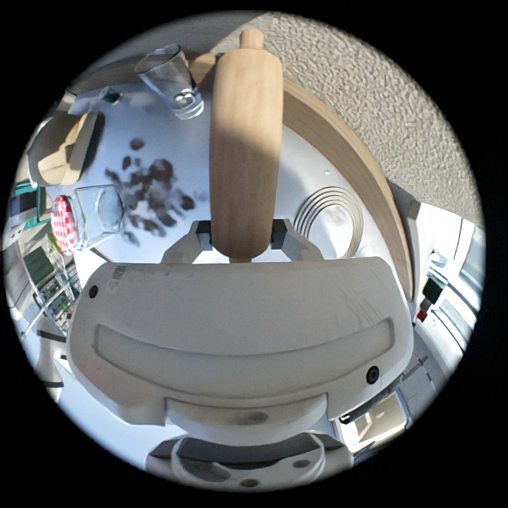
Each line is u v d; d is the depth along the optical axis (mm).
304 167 147
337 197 163
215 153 57
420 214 72
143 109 90
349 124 79
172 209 160
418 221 76
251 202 67
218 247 86
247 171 58
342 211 171
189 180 147
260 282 53
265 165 58
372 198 133
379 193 110
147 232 169
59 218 51
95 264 319
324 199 162
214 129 51
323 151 130
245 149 52
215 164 60
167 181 145
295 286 52
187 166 140
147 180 140
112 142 102
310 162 143
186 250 83
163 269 57
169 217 163
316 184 156
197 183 150
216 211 74
